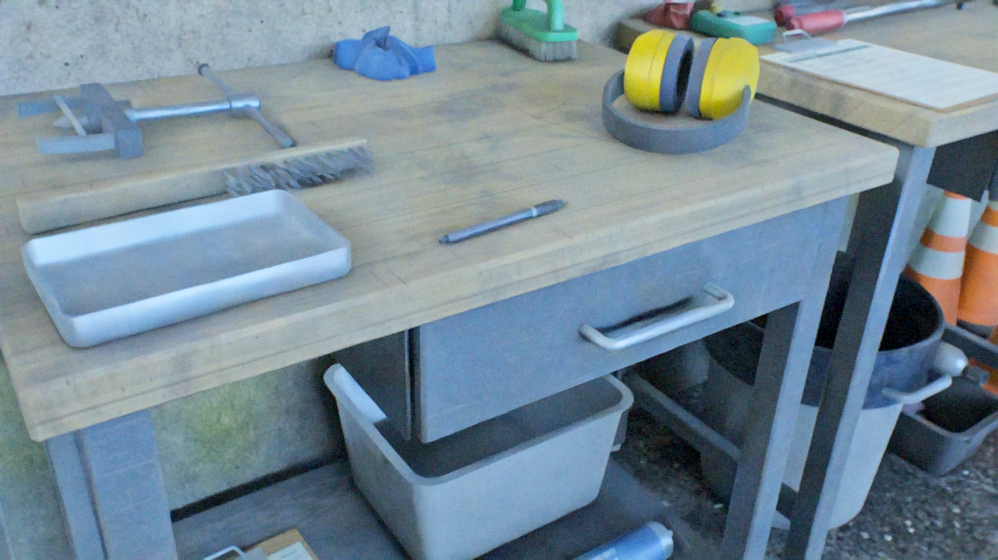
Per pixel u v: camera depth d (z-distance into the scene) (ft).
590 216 2.545
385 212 2.517
